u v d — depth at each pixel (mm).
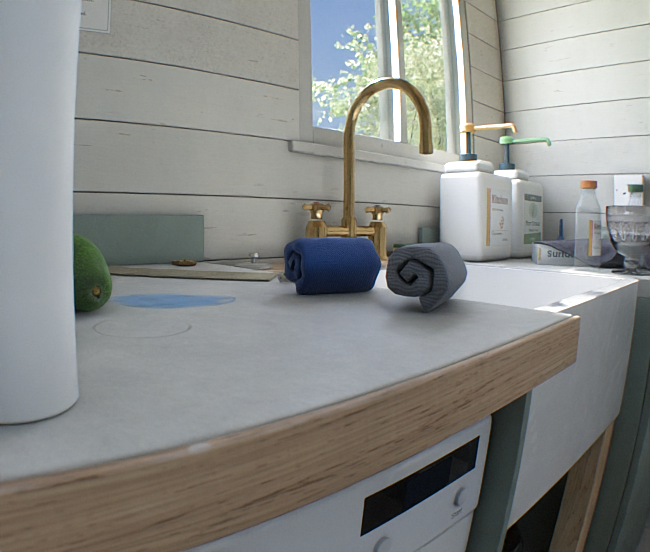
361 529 297
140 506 140
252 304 424
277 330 323
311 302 435
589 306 542
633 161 1127
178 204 839
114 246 763
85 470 132
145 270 667
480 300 1017
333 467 186
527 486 482
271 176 945
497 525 385
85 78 734
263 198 938
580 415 573
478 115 1372
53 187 166
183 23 821
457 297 1068
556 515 867
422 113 814
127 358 251
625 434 761
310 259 461
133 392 200
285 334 311
